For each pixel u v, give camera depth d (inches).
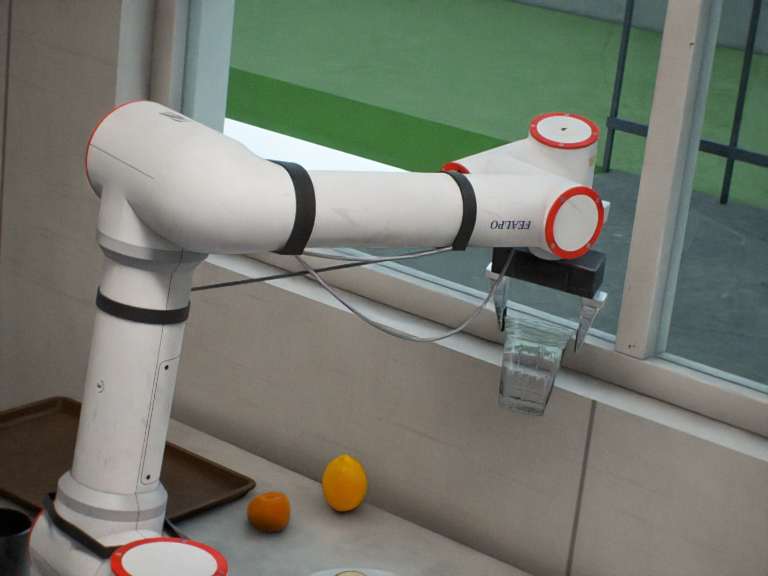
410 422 97.63
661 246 89.25
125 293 70.24
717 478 86.25
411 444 97.85
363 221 68.32
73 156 110.92
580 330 85.08
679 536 88.14
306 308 100.97
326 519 96.27
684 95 86.99
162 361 71.32
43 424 104.22
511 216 72.65
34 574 86.69
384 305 100.90
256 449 105.32
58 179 112.14
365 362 98.92
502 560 95.28
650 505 88.89
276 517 93.28
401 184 69.70
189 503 96.05
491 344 96.41
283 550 92.12
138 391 71.19
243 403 105.35
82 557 71.86
